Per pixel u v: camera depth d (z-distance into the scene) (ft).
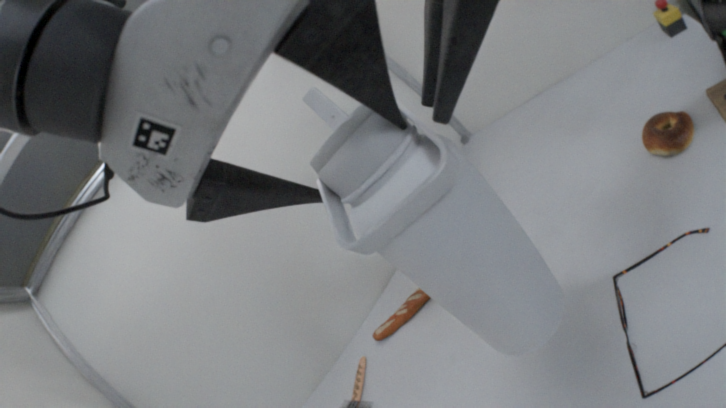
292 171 2.268
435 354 1.217
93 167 3.377
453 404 0.865
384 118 0.438
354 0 0.211
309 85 2.554
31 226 2.127
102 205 1.534
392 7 2.370
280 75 2.458
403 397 1.126
